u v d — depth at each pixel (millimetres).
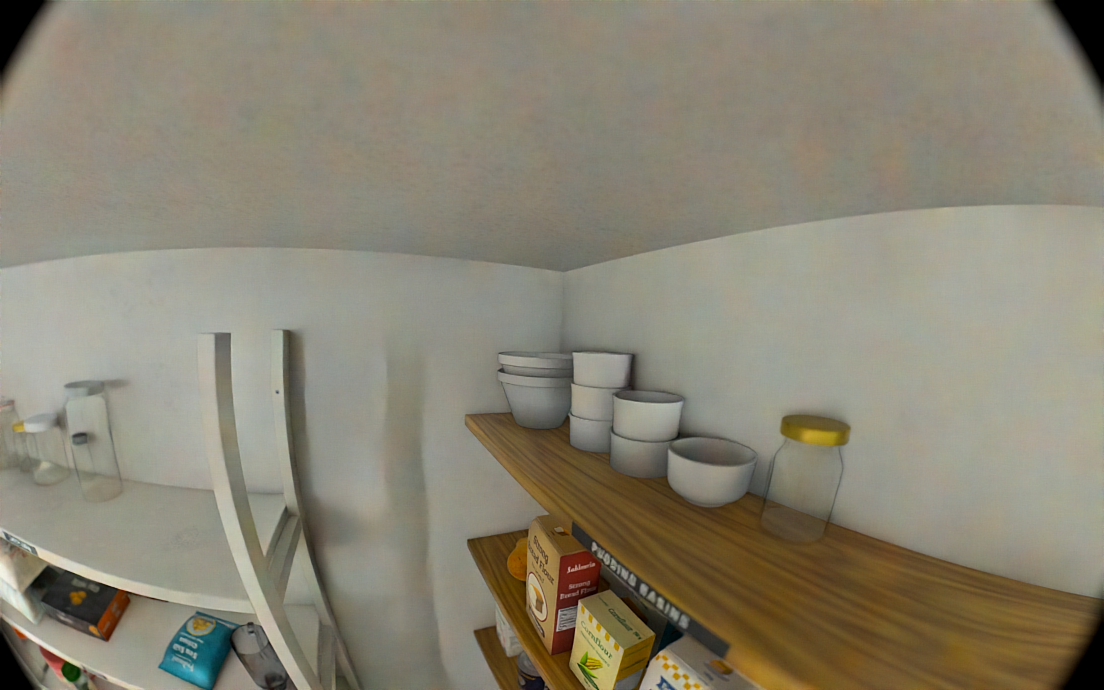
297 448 495
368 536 559
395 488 583
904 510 170
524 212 353
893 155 120
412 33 99
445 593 637
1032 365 76
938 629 67
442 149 213
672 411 369
